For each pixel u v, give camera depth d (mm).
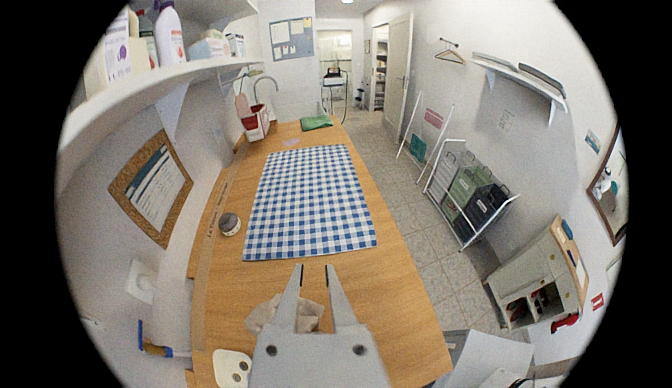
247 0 258
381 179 1917
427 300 287
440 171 1409
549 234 390
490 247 1139
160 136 255
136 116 150
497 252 1053
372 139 2611
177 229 323
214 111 572
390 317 272
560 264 272
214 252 369
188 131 398
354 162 628
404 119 2343
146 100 121
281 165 627
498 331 632
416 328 248
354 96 3766
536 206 639
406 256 366
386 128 2839
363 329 92
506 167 902
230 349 203
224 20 338
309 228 426
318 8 1853
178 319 205
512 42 356
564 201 373
